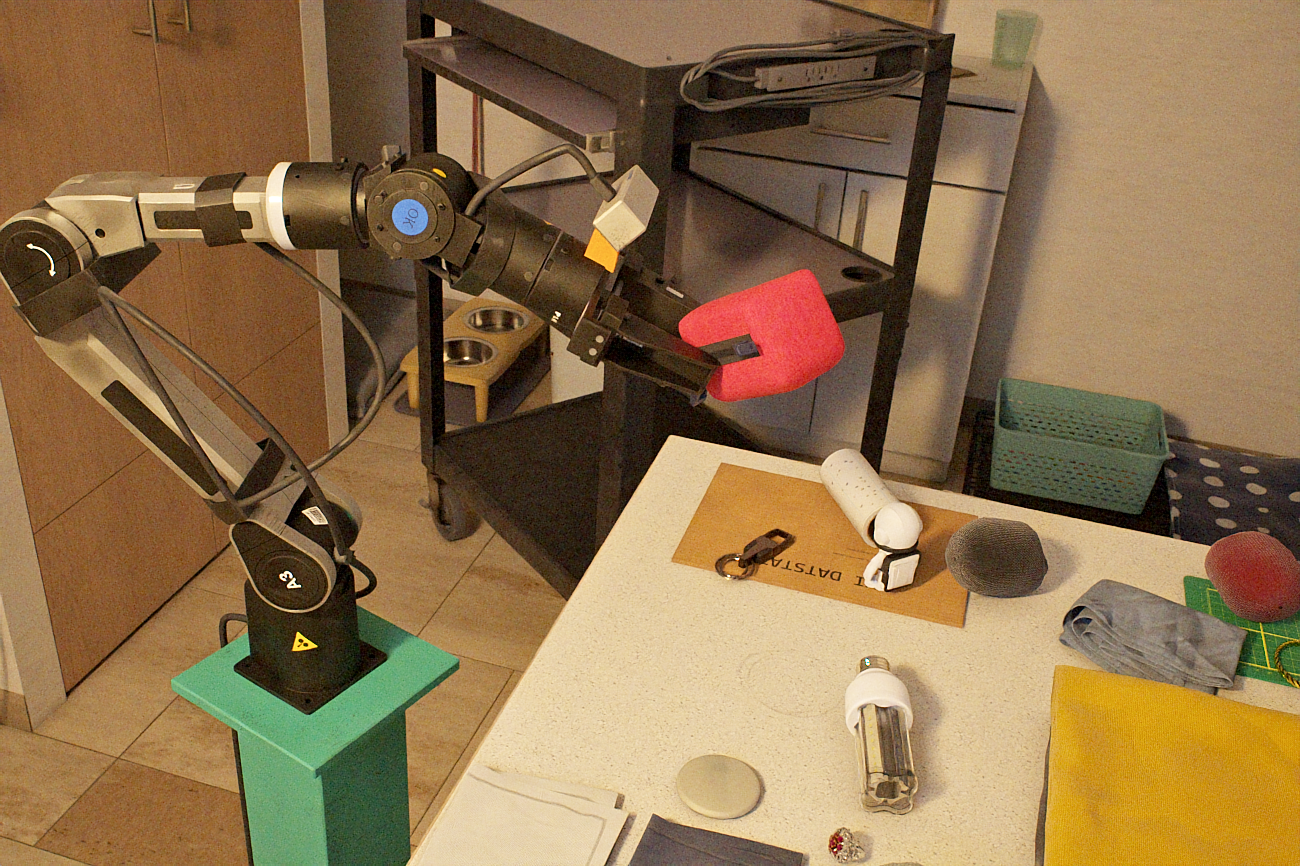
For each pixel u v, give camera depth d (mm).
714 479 1235
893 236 2552
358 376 2930
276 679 1037
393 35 3062
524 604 2357
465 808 842
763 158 2560
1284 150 2602
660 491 1217
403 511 2600
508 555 2489
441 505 2516
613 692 964
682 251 2123
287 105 2336
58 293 849
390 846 1148
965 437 3029
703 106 1634
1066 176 2752
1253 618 1077
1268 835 827
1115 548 1182
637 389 1815
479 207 879
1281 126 2584
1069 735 875
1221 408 2884
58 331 890
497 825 833
